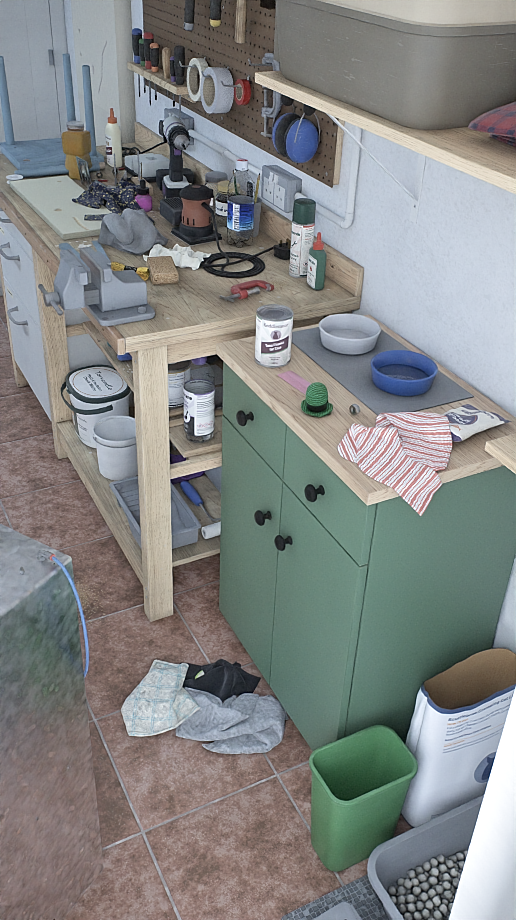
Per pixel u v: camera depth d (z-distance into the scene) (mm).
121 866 1796
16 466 2970
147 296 2034
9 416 3239
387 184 1900
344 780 1828
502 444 1475
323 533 1656
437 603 1729
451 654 1854
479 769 1833
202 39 2486
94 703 2139
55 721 1438
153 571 2281
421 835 1758
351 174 1975
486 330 1717
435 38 1205
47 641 1341
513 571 1813
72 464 2993
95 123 3407
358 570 1564
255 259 2243
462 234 1717
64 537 2665
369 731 1784
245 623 2161
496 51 1252
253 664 2263
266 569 1956
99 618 2385
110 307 1919
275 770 2001
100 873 1782
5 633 1242
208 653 2289
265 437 1796
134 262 2208
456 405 1700
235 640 2331
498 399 1732
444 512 1585
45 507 2786
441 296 1819
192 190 2282
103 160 2912
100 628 2351
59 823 1563
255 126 2321
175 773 1982
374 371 1720
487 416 1618
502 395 1718
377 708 1829
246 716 2064
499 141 1250
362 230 2026
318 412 1646
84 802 1620
